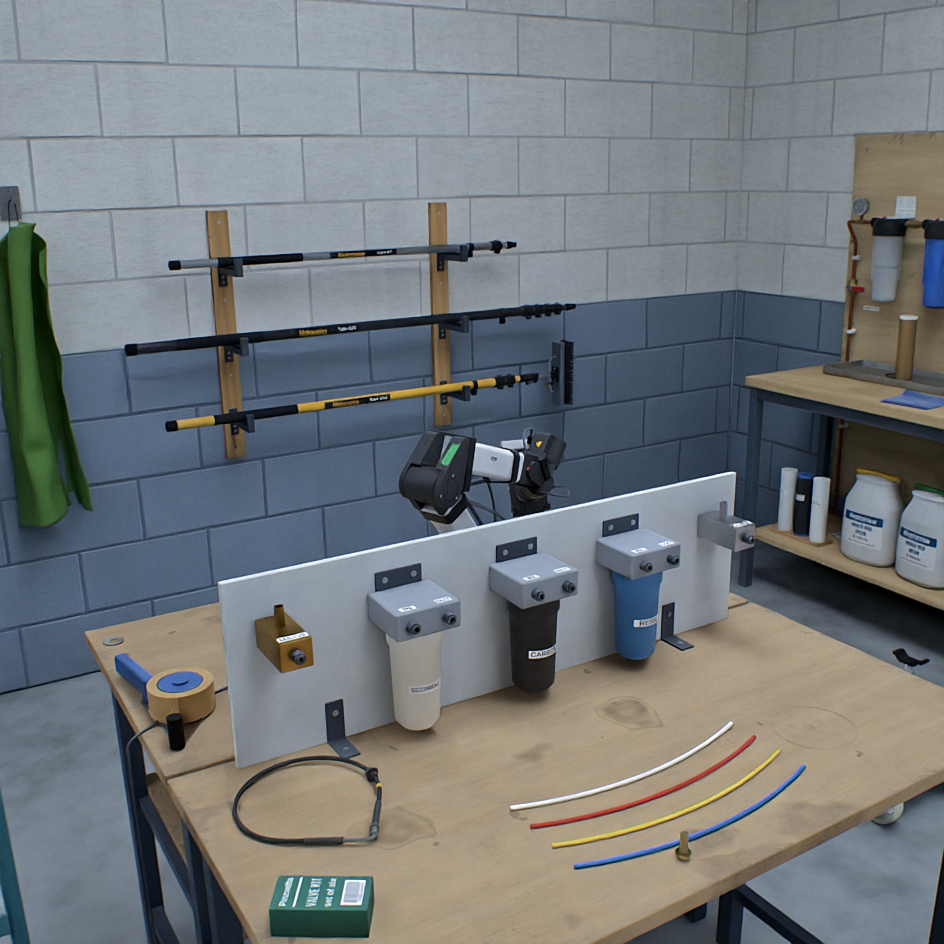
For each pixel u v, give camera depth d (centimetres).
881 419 349.0
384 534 404.4
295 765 152.5
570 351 409.3
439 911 121.1
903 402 345.6
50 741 311.0
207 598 371.6
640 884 125.1
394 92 364.0
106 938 227.8
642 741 157.4
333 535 392.7
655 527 184.6
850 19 395.8
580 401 440.1
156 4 316.0
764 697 169.8
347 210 365.3
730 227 462.1
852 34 395.9
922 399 350.2
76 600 346.6
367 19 352.5
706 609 196.8
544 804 141.5
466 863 129.8
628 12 407.5
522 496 202.3
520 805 140.8
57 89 307.1
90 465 338.8
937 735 156.6
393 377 390.6
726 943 220.8
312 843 133.2
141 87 319.7
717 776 147.6
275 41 338.0
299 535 385.2
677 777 147.6
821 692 170.9
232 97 335.1
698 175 445.5
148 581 358.5
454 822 138.3
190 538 362.9
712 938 225.3
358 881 120.6
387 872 128.3
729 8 433.6
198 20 323.7
